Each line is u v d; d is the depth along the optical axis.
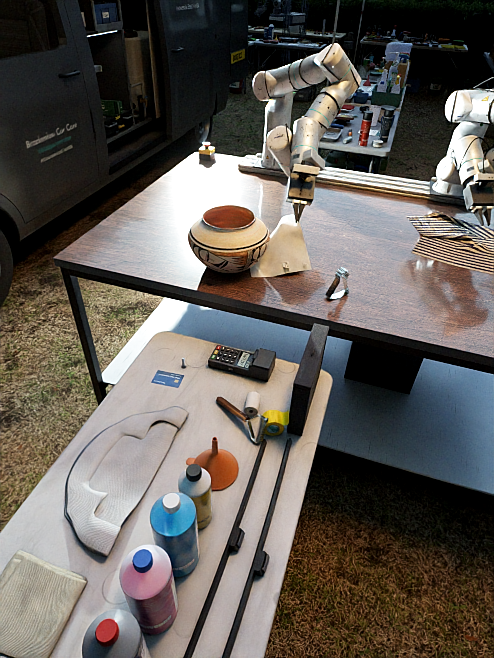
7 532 0.958
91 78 2.950
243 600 0.858
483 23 8.005
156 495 1.037
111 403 1.245
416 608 1.542
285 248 1.544
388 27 8.469
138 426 1.171
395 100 4.012
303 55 8.276
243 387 1.311
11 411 2.139
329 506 1.821
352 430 1.844
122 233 1.715
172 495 0.792
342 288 1.479
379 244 1.725
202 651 0.806
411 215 1.941
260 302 1.400
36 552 0.928
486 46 8.186
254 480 1.071
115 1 3.366
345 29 8.699
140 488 1.042
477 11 8.241
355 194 2.098
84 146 3.056
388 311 1.389
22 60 2.416
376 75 5.214
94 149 3.151
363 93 4.216
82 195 3.199
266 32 7.162
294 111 6.719
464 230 1.844
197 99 4.396
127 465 1.086
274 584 0.898
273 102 2.085
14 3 2.646
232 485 1.064
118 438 1.148
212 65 4.506
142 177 4.476
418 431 1.853
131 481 1.055
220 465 1.048
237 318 2.395
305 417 1.133
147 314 2.762
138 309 2.796
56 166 2.845
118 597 0.869
